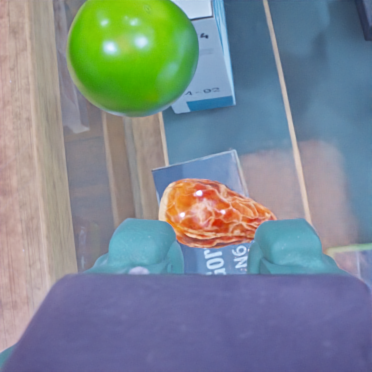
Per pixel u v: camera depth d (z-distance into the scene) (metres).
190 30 0.214
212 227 0.209
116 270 0.148
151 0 0.209
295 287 0.054
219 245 0.216
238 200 0.213
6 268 0.240
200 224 0.208
